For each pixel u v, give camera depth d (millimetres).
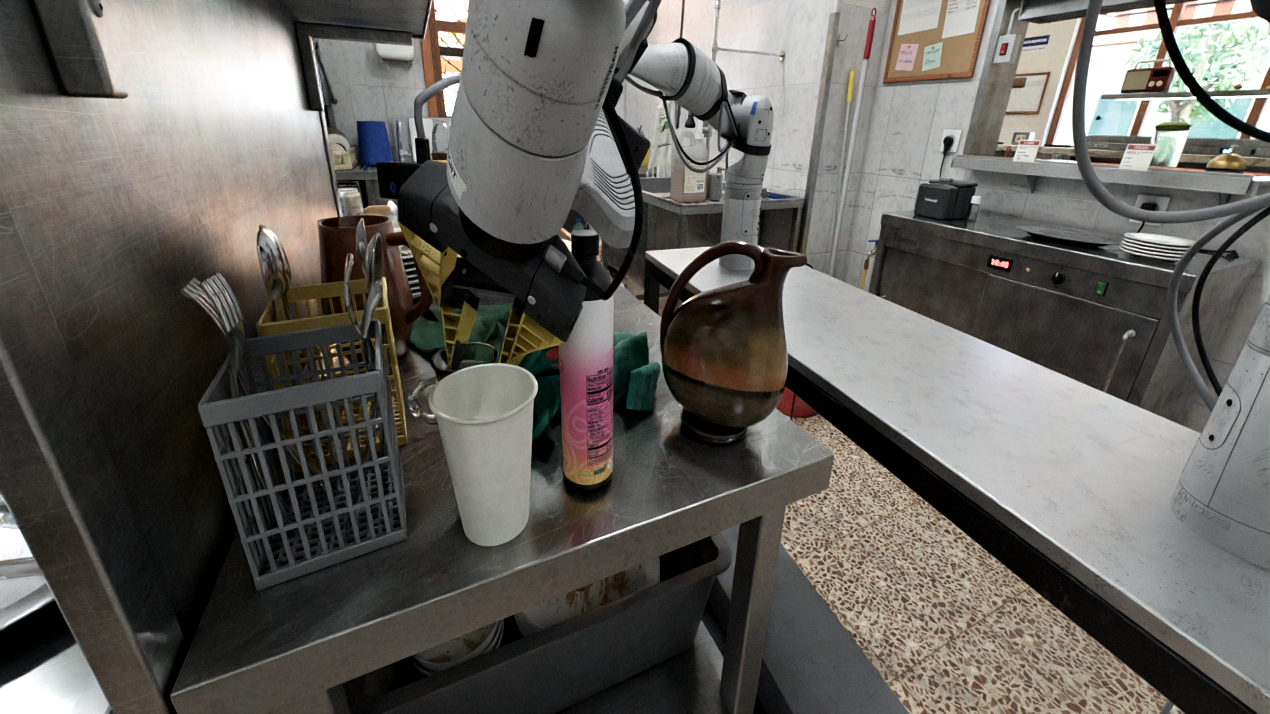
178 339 370
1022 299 1612
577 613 733
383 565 378
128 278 318
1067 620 1422
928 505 1844
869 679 983
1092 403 616
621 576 799
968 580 1540
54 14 267
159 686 288
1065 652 1334
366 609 344
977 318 1752
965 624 1402
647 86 4139
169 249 373
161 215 368
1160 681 349
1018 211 2009
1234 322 1502
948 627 1392
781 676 984
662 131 3834
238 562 377
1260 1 300
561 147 220
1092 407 607
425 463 491
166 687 295
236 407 312
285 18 866
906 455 544
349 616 339
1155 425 573
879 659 1303
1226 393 405
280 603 347
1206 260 1398
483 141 218
